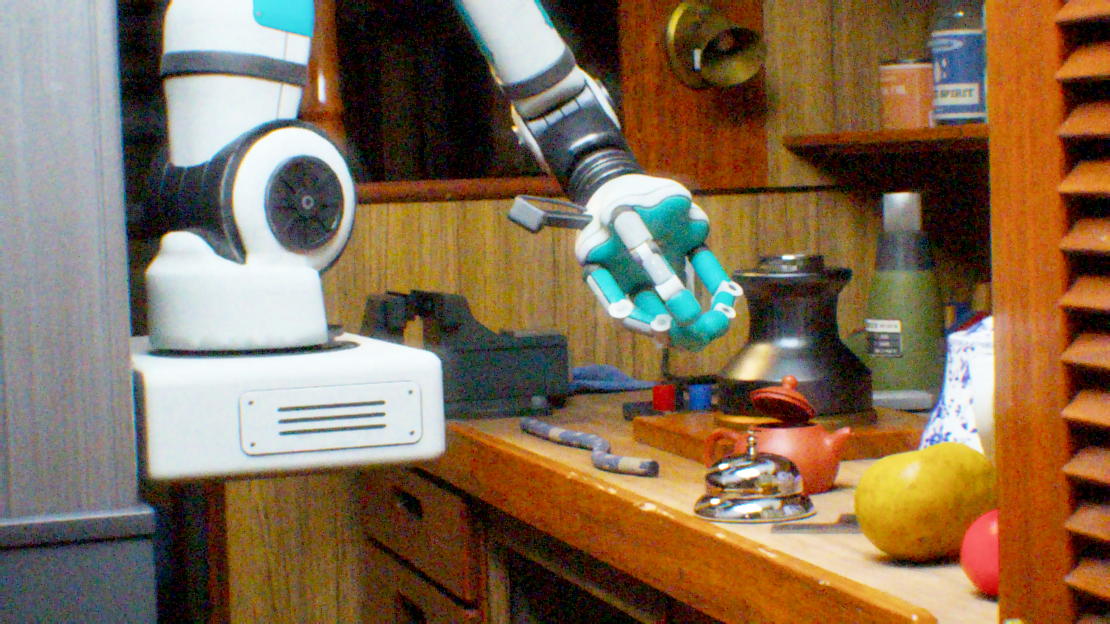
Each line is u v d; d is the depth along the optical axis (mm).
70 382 1407
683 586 1446
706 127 2545
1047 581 994
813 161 2586
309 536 2454
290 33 1537
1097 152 955
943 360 2158
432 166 4484
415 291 2286
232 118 1515
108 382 1416
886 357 2148
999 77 1012
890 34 2606
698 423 1941
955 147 2231
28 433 1399
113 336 1414
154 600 1419
